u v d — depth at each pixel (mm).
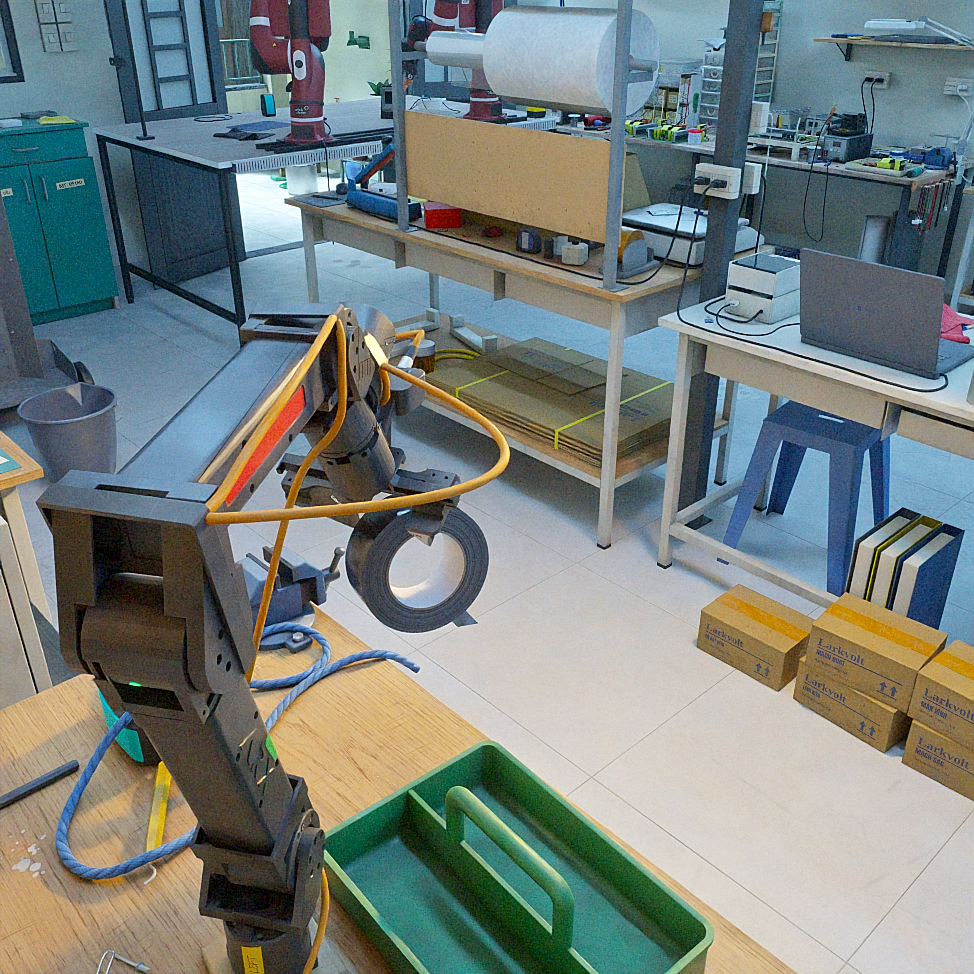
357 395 712
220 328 4661
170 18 4878
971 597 2675
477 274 3000
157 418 3740
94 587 506
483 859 849
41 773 945
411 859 850
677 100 5206
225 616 512
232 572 523
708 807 2011
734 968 760
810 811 2001
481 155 2720
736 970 759
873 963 1697
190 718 536
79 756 965
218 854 669
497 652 2465
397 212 3169
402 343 3696
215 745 569
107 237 4736
